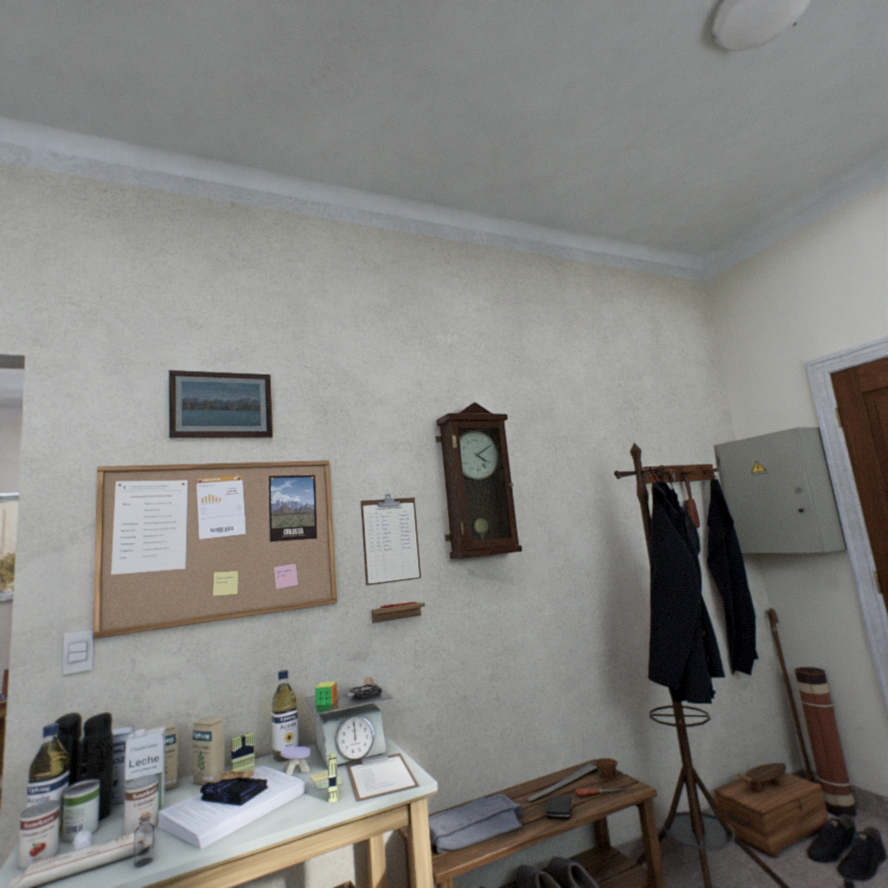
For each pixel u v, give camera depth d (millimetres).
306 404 2080
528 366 2570
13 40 1549
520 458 2444
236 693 1785
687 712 2547
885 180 2422
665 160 2320
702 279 3255
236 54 1646
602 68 1821
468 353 2441
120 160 1973
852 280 2541
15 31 1525
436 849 1730
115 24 1527
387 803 1396
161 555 1764
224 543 1850
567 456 2559
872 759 2494
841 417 2589
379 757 1628
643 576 2603
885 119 2212
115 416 1801
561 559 2426
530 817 1865
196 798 1437
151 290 1929
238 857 1241
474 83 1830
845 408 2573
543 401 2565
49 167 1873
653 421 2843
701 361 3100
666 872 2213
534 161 2243
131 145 1959
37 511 1662
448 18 1595
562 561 2426
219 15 1526
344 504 2063
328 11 1542
